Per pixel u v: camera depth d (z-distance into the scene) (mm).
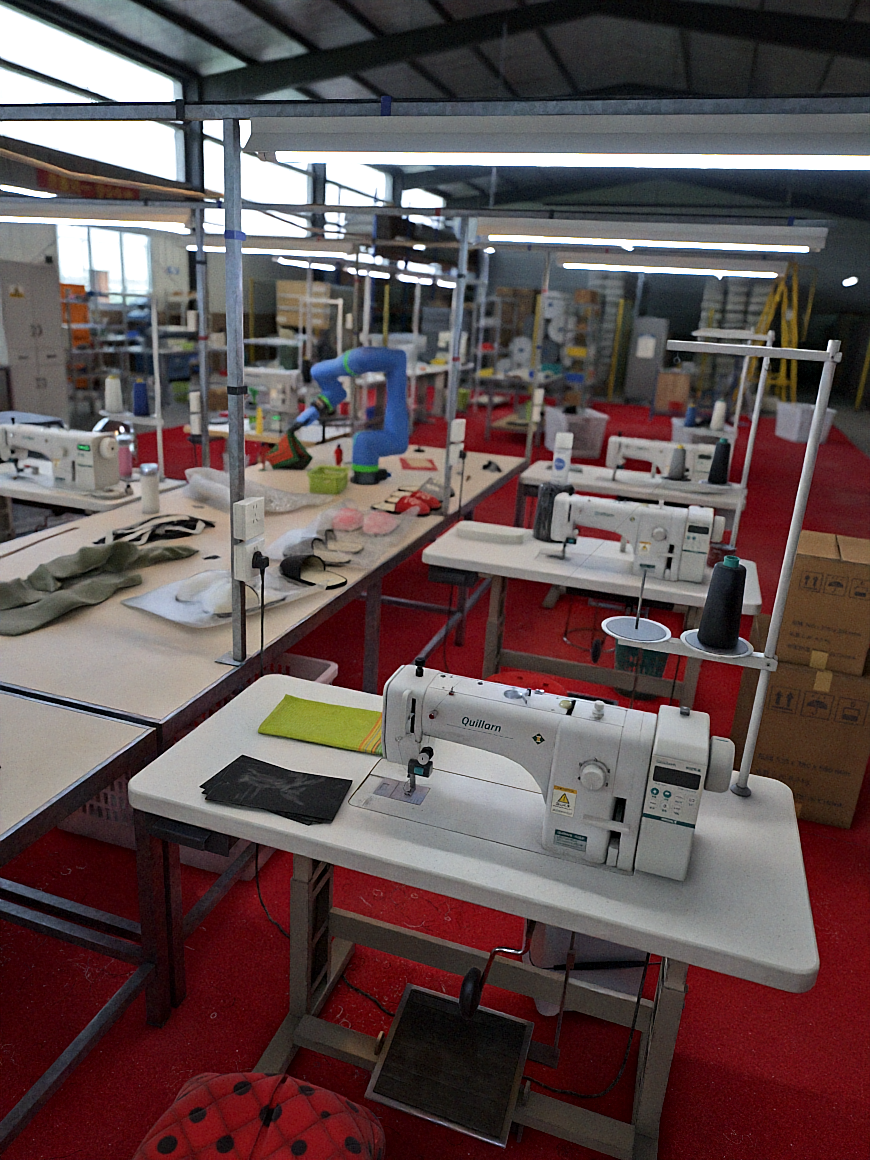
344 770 1597
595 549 3207
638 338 15838
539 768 1383
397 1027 1791
